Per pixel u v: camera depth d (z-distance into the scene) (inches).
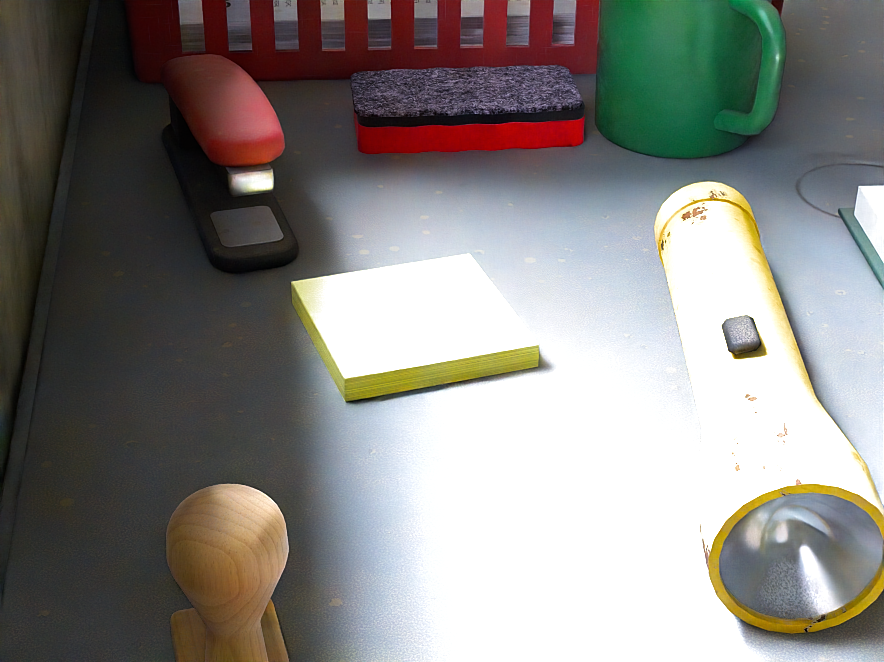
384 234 27.47
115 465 21.66
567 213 28.20
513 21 33.66
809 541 19.21
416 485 21.32
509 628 18.92
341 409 22.86
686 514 20.82
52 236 27.81
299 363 23.91
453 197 28.71
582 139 30.68
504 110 30.04
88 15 37.30
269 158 25.67
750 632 18.89
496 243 27.22
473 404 22.99
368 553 20.09
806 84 33.34
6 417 23.13
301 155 30.20
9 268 24.23
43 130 29.21
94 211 28.15
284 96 32.63
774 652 18.59
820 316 25.19
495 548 20.19
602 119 30.65
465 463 21.75
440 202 28.54
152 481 21.36
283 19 33.29
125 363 23.88
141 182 29.16
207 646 16.96
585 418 22.70
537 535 20.42
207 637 16.92
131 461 21.75
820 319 25.11
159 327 24.77
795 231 27.66
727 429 19.46
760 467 18.33
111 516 20.71
